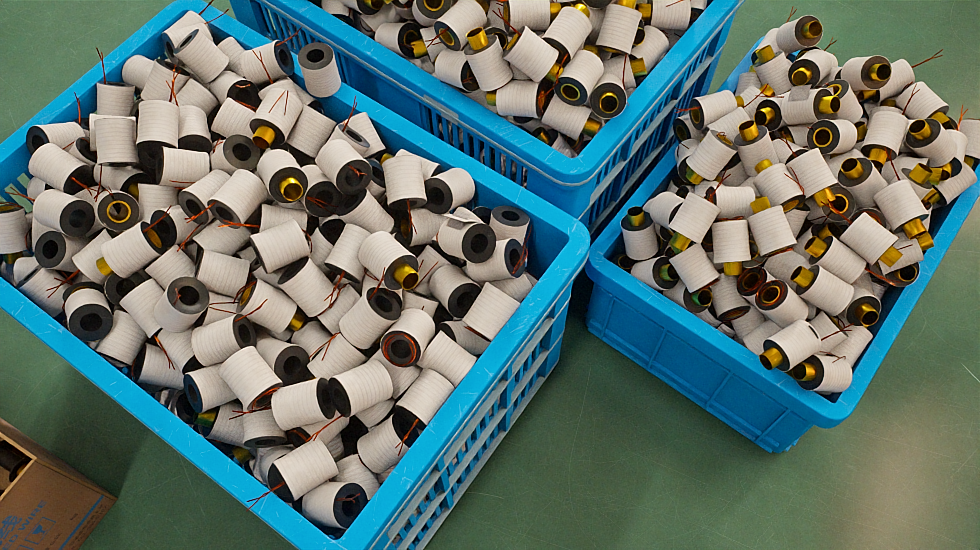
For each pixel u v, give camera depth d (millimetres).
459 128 992
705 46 983
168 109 838
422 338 755
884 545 1021
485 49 849
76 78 1391
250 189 800
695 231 886
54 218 820
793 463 1070
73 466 1080
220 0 1472
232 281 793
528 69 854
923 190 911
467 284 803
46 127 884
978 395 1110
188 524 1043
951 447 1077
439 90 921
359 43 956
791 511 1041
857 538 1025
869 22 1428
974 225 1234
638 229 958
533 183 946
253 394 732
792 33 1041
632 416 1102
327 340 800
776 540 1025
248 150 843
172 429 741
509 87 878
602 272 969
